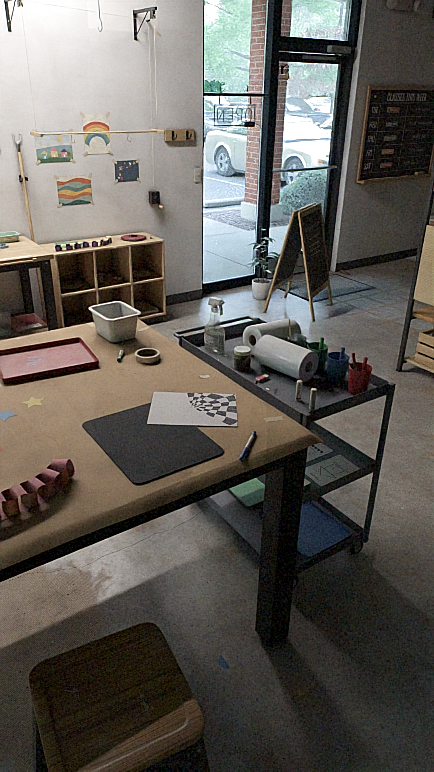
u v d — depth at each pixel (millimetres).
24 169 4282
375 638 2166
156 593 2341
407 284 6172
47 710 1224
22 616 2232
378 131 6071
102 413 1835
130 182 4780
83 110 4354
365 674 2033
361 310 5417
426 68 6127
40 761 1512
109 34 4252
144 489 1490
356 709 1918
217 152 14823
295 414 1966
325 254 5341
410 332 4936
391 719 1890
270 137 5437
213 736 1831
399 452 3286
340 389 2198
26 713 1890
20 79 4042
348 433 3460
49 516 1391
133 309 2382
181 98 4746
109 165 4626
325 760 1772
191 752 1204
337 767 1754
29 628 2183
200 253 5437
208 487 1585
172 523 2719
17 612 2249
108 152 4580
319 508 2643
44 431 1734
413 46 5910
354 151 6015
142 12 4202
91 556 2521
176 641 2140
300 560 2375
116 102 4467
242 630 2188
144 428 1750
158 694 1261
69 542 1384
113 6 4195
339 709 1917
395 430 3499
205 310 5355
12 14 3779
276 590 1980
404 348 4152
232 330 2668
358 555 2550
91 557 2515
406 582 2415
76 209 4615
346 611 2275
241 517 2608
